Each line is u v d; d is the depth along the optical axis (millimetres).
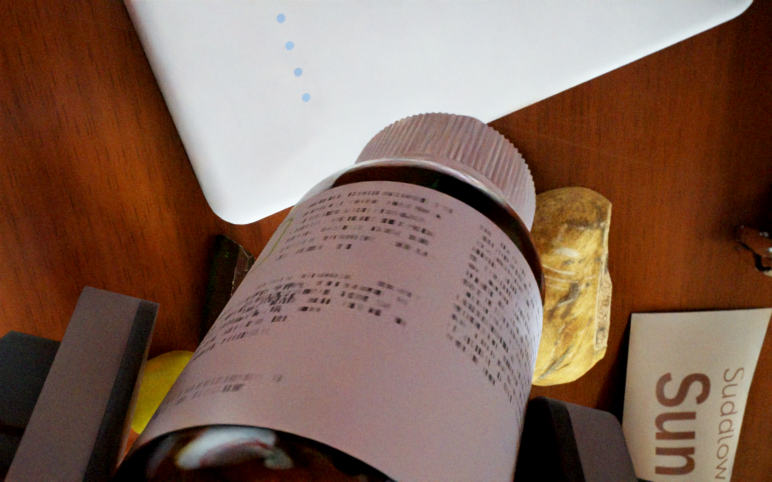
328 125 210
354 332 73
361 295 77
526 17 212
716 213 277
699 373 297
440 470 67
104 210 222
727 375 301
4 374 76
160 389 231
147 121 215
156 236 229
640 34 222
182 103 199
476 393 75
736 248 280
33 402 75
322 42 201
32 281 225
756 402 322
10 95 204
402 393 69
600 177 259
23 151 210
